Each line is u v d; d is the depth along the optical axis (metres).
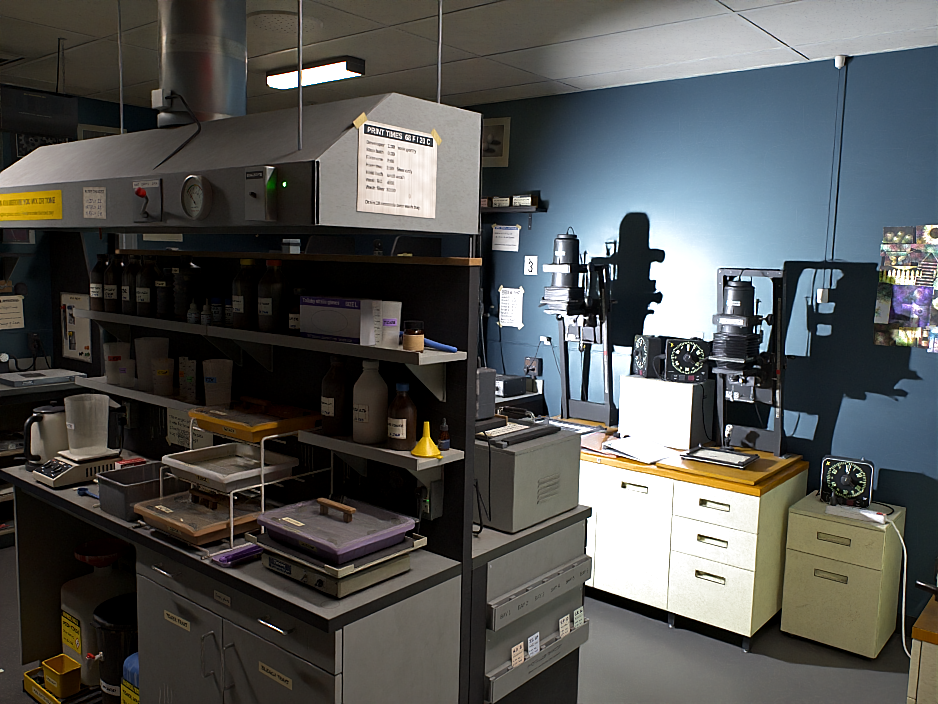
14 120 3.461
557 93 4.611
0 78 4.595
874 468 3.705
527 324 4.888
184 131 2.258
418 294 2.169
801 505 3.595
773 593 3.590
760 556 3.410
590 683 3.195
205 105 2.312
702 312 4.177
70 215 2.339
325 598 1.893
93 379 3.104
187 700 2.238
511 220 4.908
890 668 3.372
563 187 4.656
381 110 1.767
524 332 4.907
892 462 3.655
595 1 2.968
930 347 3.522
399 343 2.178
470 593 2.176
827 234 3.736
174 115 2.311
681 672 3.297
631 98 4.344
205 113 2.309
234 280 2.470
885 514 3.386
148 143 2.314
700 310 4.183
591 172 4.533
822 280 3.790
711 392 4.128
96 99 5.140
